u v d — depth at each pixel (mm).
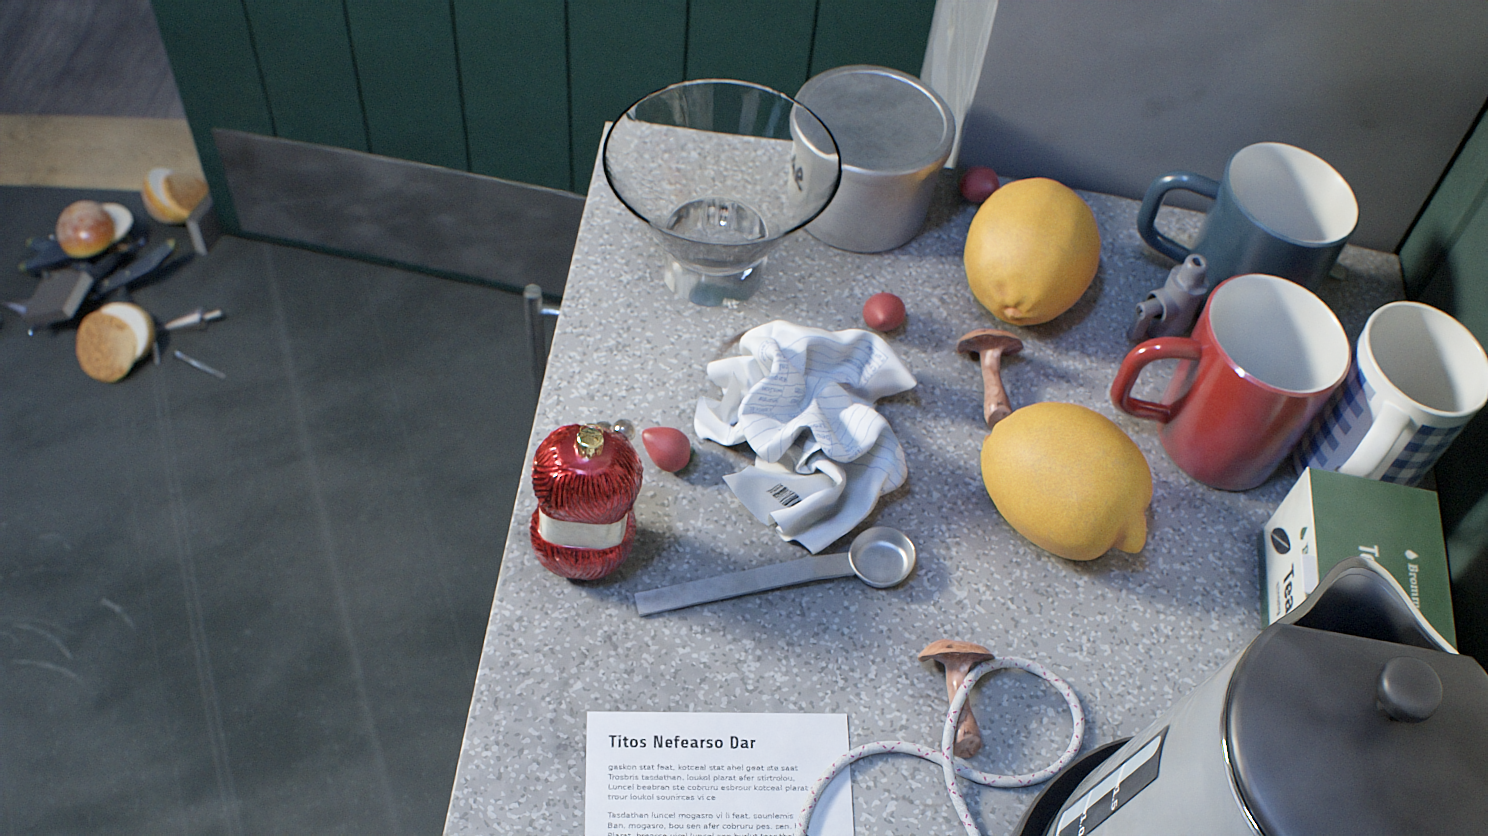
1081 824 594
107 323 1849
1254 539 756
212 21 1594
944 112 781
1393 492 686
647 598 725
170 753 1666
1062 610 734
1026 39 763
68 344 1908
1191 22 728
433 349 1910
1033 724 707
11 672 1703
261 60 1639
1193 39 739
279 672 1712
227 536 1786
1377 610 510
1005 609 733
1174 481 769
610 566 710
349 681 1709
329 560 1775
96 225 1863
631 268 817
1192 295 762
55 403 1867
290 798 1648
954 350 799
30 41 2176
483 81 1590
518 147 1677
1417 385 739
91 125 2081
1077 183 859
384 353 1906
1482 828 452
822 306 809
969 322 808
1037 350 802
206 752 1668
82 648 1718
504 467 1835
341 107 1685
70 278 1867
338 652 1724
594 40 1492
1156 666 722
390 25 1541
